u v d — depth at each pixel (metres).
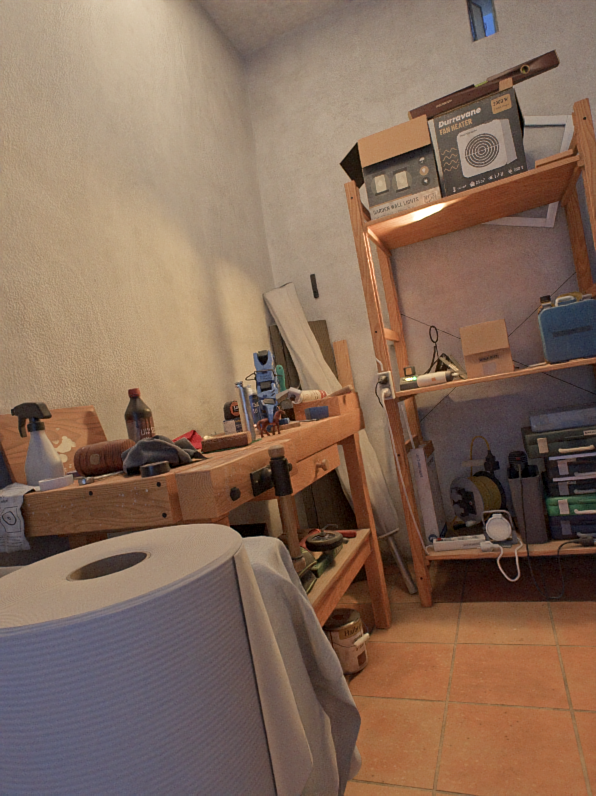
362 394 2.634
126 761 0.321
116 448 1.052
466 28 2.327
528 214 2.284
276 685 0.431
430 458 2.242
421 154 2.010
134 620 0.328
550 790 1.107
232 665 0.376
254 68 2.718
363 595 2.301
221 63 2.467
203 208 2.163
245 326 2.343
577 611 1.826
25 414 1.078
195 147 2.170
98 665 0.319
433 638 1.818
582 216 2.207
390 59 2.457
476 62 2.319
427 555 2.056
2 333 1.174
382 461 2.622
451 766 1.221
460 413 2.459
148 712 0.328
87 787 0.317
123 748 0.321
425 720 1.397
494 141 1.911
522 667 1.555
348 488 2.301
